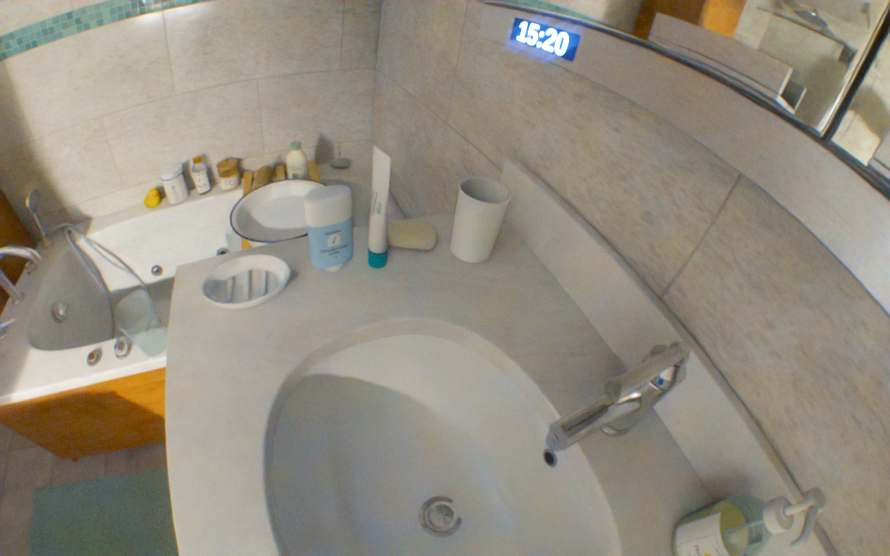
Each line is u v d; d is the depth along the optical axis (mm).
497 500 439
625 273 391
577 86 400
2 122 489
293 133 1166
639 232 382
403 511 423
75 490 689
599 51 219
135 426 772
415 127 912
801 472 210
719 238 286
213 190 1110
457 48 625
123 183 923
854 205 96
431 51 724
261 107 1032
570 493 361
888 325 137
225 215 1157
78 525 621
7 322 515
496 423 471
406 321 425
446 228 558
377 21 976
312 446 420
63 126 650
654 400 295
